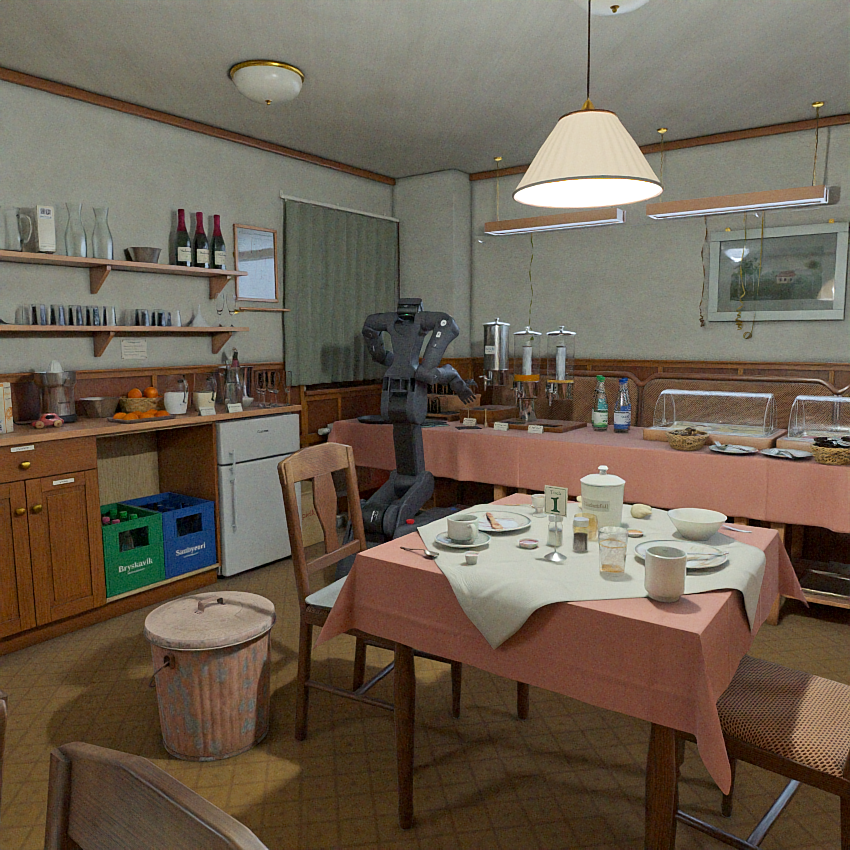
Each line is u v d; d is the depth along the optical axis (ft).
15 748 7.073
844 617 10.292
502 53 9.784
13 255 9.800
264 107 12.025
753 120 12.811
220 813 1.665
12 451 8.921
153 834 1.745
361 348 16.708
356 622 5.635
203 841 1.619
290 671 8.765
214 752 6.869
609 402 15.027
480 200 17.081
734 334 13.966
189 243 12.392
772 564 5.938
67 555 9.615
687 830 5.856
